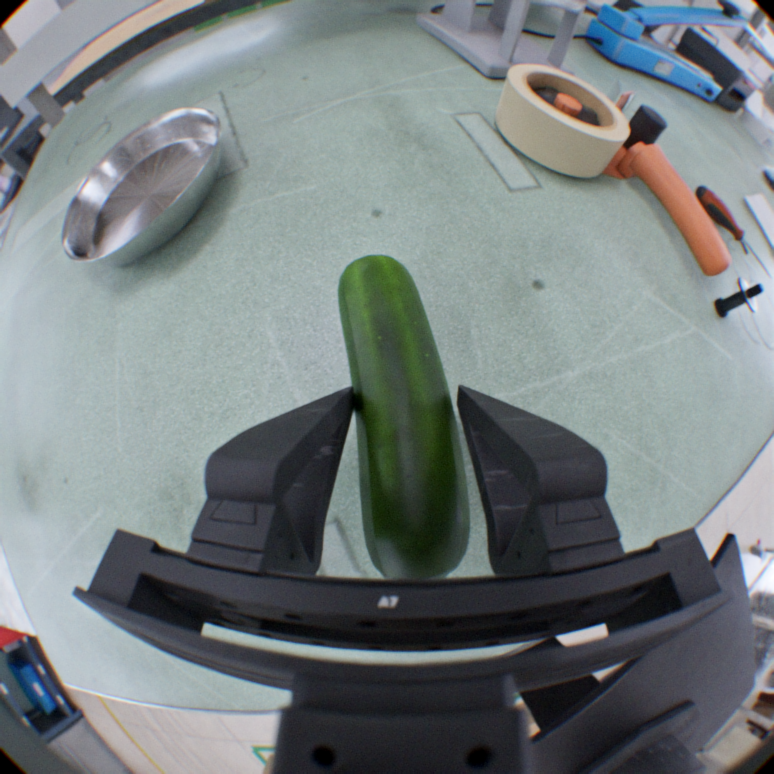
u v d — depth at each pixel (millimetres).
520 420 97
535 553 67
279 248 191
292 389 177
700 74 221
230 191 200
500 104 190
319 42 244
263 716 795
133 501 164
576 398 178
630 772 92
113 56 237
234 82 230
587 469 69
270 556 67
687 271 197
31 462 164
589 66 256
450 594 56
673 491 169
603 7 179
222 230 194
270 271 188
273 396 176
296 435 91
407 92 221
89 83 255
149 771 601
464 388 136
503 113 190
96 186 175
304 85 224
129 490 165
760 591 648
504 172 205
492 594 55
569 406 177
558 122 158
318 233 193
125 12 130
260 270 188
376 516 121
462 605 54
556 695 282
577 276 191
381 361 137
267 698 144
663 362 183
